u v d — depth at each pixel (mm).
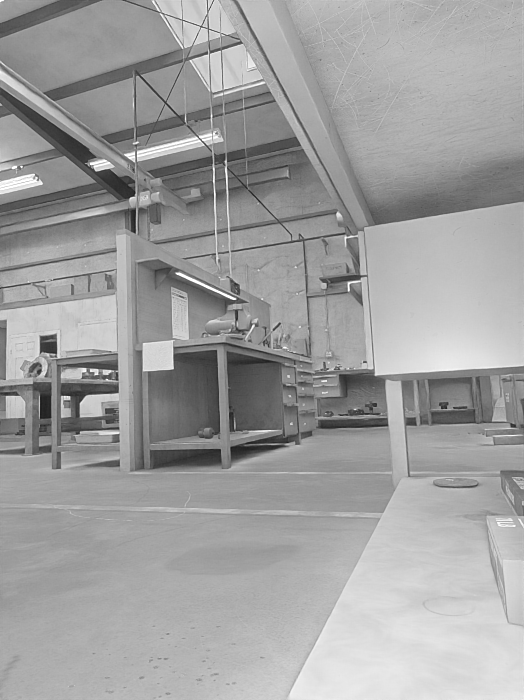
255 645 887
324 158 841
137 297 3748
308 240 8800
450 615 554
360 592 633
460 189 1118
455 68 703
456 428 6378
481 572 683
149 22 6456
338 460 3574
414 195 1139
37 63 7101
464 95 768
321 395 7741
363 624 542
